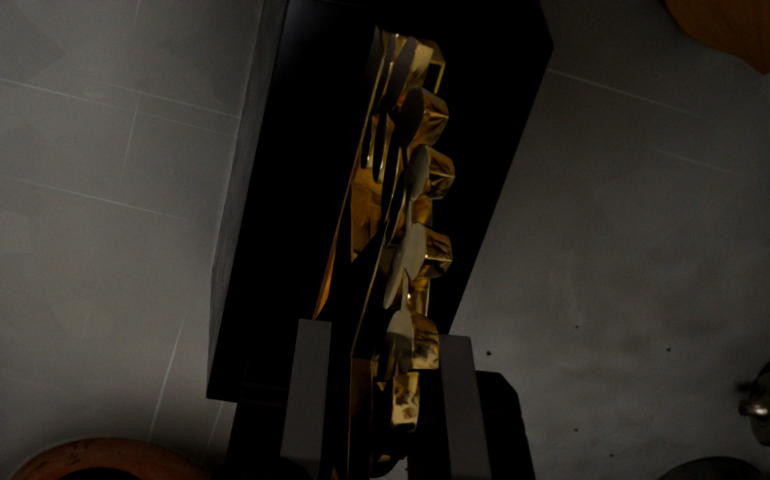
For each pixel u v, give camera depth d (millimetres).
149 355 306
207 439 327
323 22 172
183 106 256
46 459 322
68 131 261
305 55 176
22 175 269
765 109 255
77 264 286
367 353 153
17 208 275
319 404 131
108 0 240
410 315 121
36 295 292
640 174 267
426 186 124
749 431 324
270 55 189
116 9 241
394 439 123
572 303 293
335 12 171
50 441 328
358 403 150
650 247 281
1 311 296
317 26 173
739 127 258
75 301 294
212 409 319
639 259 284
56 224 278
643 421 321
